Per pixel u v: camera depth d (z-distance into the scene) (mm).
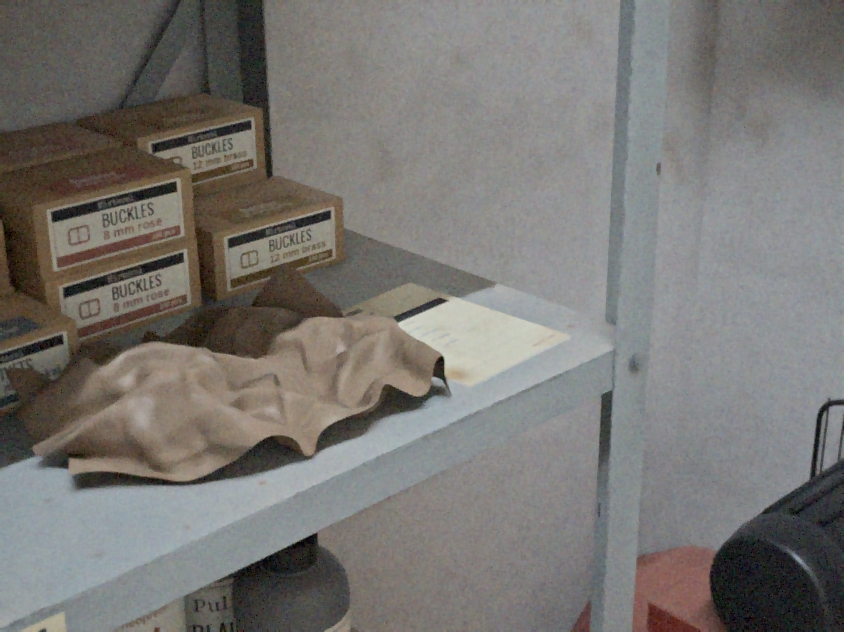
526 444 1668
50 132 1033
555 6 1485
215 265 986
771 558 1380
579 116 1565
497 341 922
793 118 1661
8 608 647
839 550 1377
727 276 1797
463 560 1645
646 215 893
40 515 724
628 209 878
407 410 833
